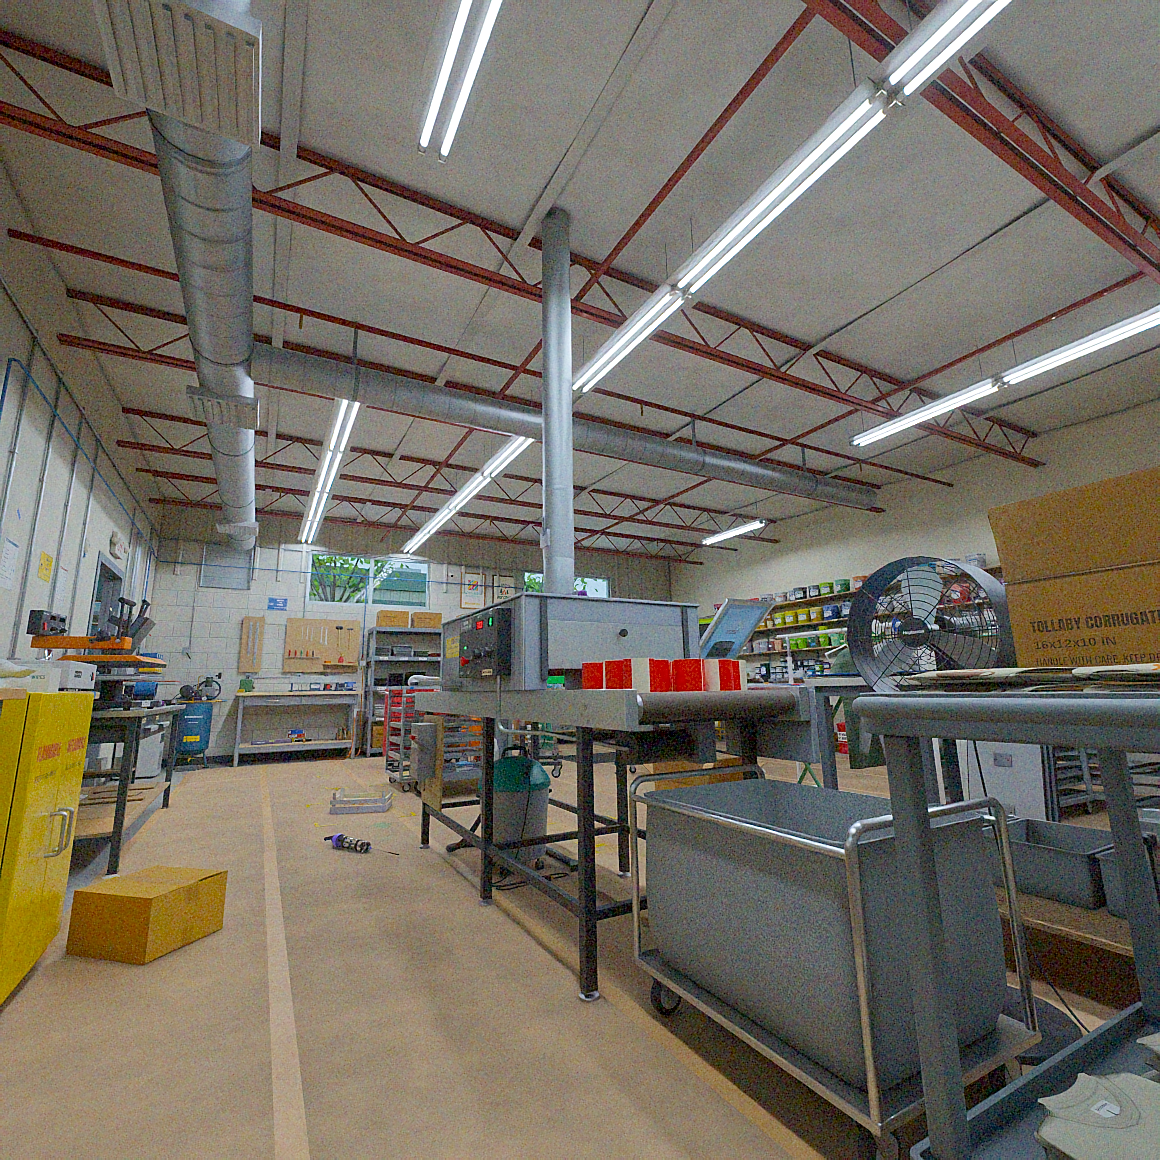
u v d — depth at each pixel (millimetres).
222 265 2613
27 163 2817
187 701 7049
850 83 2523
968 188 3050
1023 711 665
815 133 2337
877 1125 979
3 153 2767
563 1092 1274
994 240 3394
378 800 4304
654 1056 1393
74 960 1951
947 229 3313
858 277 3675
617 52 2363
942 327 4200
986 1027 1217
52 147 2740
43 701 1636
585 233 3346
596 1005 1622
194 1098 1273
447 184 3006
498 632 2209
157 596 7484
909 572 1759
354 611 8612
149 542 6834
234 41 1680
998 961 1242
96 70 2434
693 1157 1092
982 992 1201
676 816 1537
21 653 3557
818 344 4405
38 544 3667
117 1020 1585
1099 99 2621
